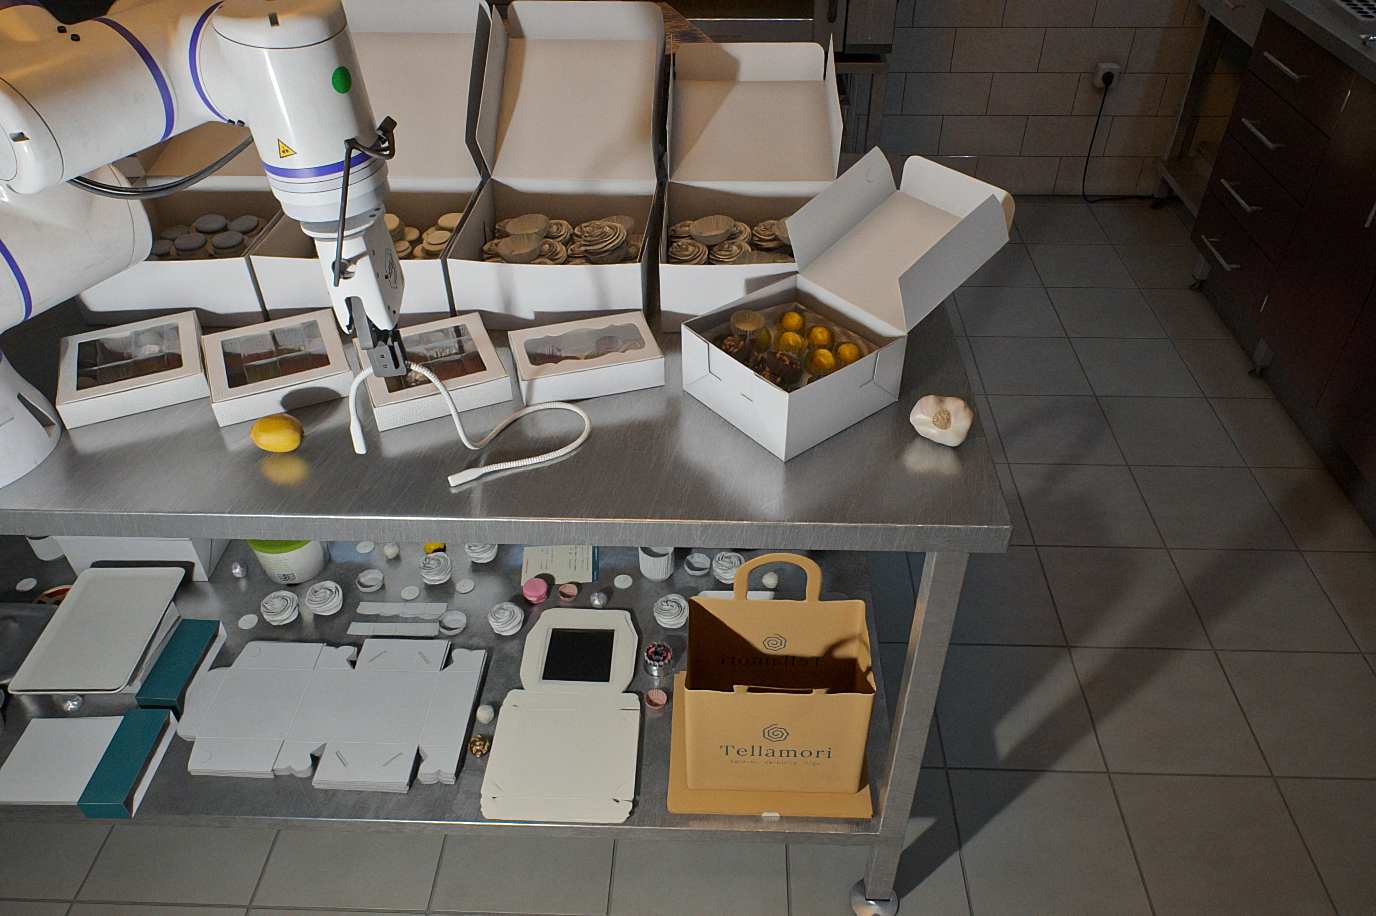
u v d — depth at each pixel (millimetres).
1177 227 3563
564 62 1573
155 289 1354
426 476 1144
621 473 1145
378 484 1133
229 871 1731
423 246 1465
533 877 1718
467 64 1565
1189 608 2177
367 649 1768
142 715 1642
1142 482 2500
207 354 1277
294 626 1842
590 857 1745
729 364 1161
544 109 1549
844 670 1635
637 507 1100
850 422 1204
